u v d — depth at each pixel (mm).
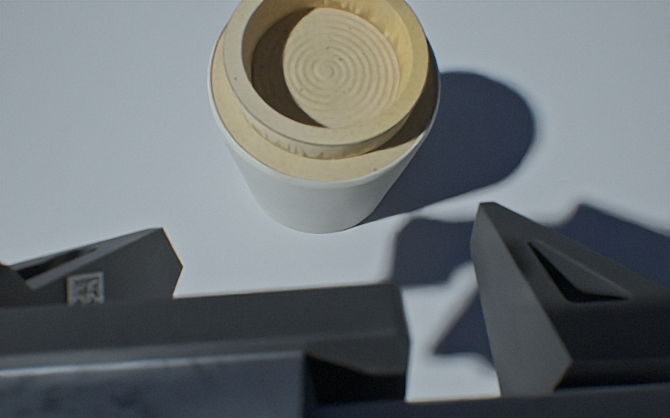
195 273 185
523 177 210
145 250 89
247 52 113
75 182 191
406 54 115
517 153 213
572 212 207
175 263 103
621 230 207
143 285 87
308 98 117
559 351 63
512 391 83
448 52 225
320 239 194
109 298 74
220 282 185
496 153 212
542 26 235
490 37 230
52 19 211
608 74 230
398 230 198
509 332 82
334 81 119
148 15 216
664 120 225
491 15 234
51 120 197
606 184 213
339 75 120
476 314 191
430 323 188
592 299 75
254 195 175
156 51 211
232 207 194
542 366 69
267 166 113
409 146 117
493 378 184
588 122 221
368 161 114
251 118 106
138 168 195
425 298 191
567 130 219
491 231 88
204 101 206
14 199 187
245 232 192
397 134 117
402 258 195
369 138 104
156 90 206
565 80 227
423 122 119
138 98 204
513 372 82
